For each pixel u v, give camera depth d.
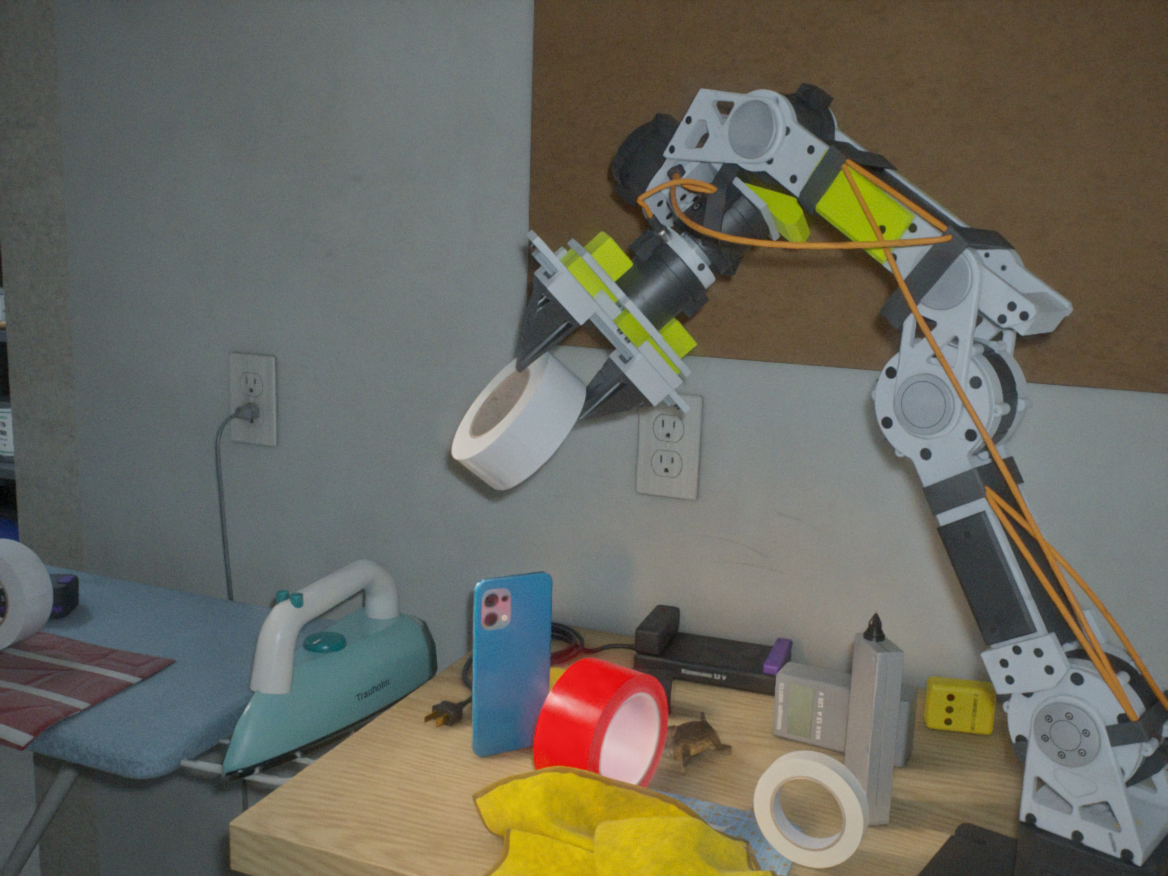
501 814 0.830
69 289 1.515
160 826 1.615
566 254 0.881
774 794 0.828
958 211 1.068
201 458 1.477
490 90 1.239
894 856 0.842
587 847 0.800
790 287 1.139
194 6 1.367
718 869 0.766
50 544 1.606
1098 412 1.059
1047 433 1.079
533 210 1.232
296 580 1.450
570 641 1.234
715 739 0.986
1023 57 1.025
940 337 0.745
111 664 1.185
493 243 1.267
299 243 1.365
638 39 1.157
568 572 1.299
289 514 1.437
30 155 1.503
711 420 1.204
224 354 1.435
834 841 0.810
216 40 1.363
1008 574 0.735
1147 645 1.076
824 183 0.787
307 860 0.833
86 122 1.458
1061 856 0.724
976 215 1.062
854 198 0.777
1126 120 1.003
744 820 0.882
